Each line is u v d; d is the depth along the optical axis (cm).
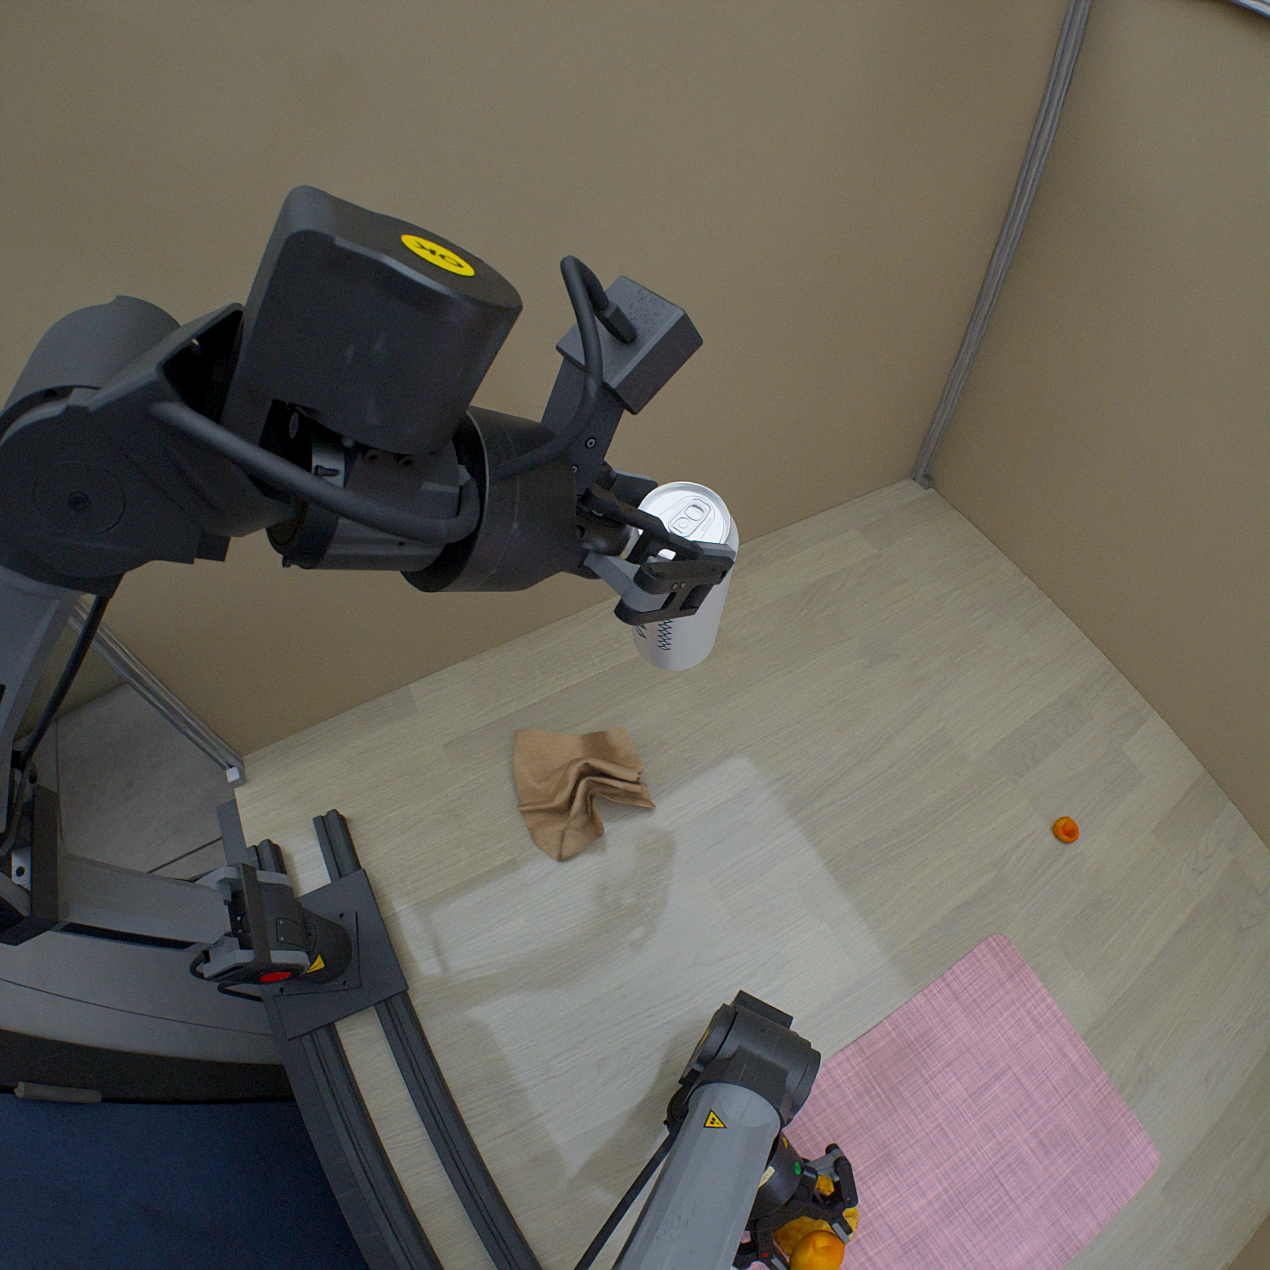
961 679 82.7
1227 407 56.1
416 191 39.2
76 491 13.2
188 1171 44.0
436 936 62.5
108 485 13.6
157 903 36.3
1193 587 68.7
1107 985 59.0
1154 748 76.6
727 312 61.8
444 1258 43.9
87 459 12.8
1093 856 68.1
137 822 150.0
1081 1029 56.4
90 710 169.2
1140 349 63.0
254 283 16.1
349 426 16.7
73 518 13.7
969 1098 53.1
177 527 15.6
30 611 15.7
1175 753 76.1
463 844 68.5
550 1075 55.1
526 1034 57.3
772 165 50.7
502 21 32.4
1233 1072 50.8
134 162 27.4
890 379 83.3
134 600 50.0
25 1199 23.7
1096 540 80.1
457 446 23.6
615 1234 46.4
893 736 77.6
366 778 72.5
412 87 33.4
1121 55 45.4
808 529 98.0
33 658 17.0
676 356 24.2
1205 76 39.1
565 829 67.8
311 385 15.7
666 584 26.3
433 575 24.0
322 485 13.5
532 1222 46.7
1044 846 69.0
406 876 66.1
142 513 14.7
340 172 35.5
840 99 47.7
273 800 70.1
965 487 98.6
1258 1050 51.8
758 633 86.3
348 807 70.3
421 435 18.0
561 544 25.3
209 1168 47.3
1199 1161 45.4
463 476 22.2
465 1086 54.0
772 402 75.5
